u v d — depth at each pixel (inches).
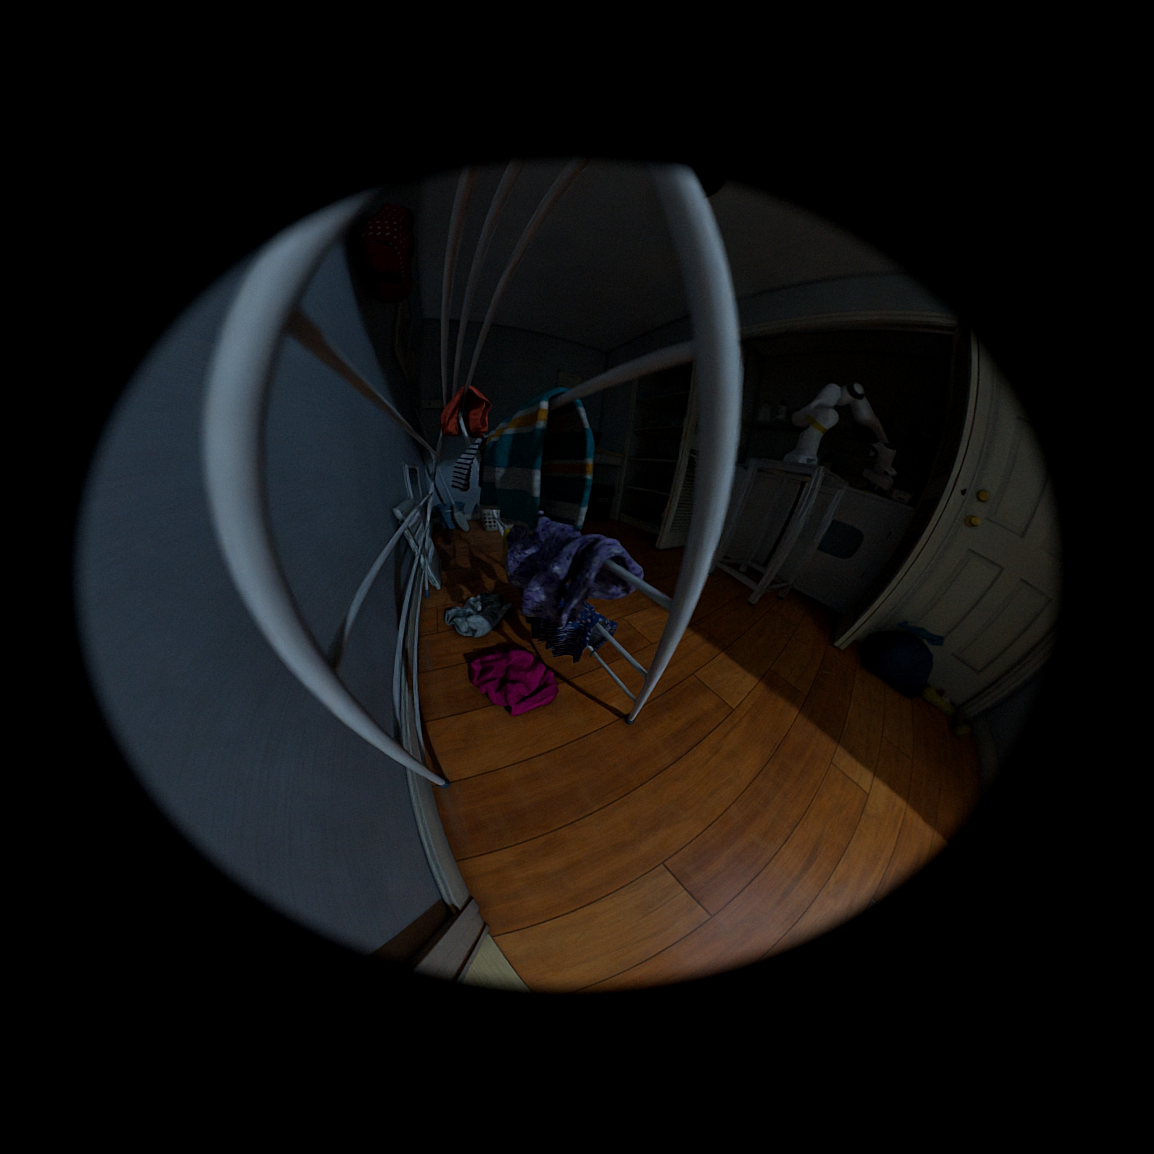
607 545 7.82
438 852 5.41
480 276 19.27
